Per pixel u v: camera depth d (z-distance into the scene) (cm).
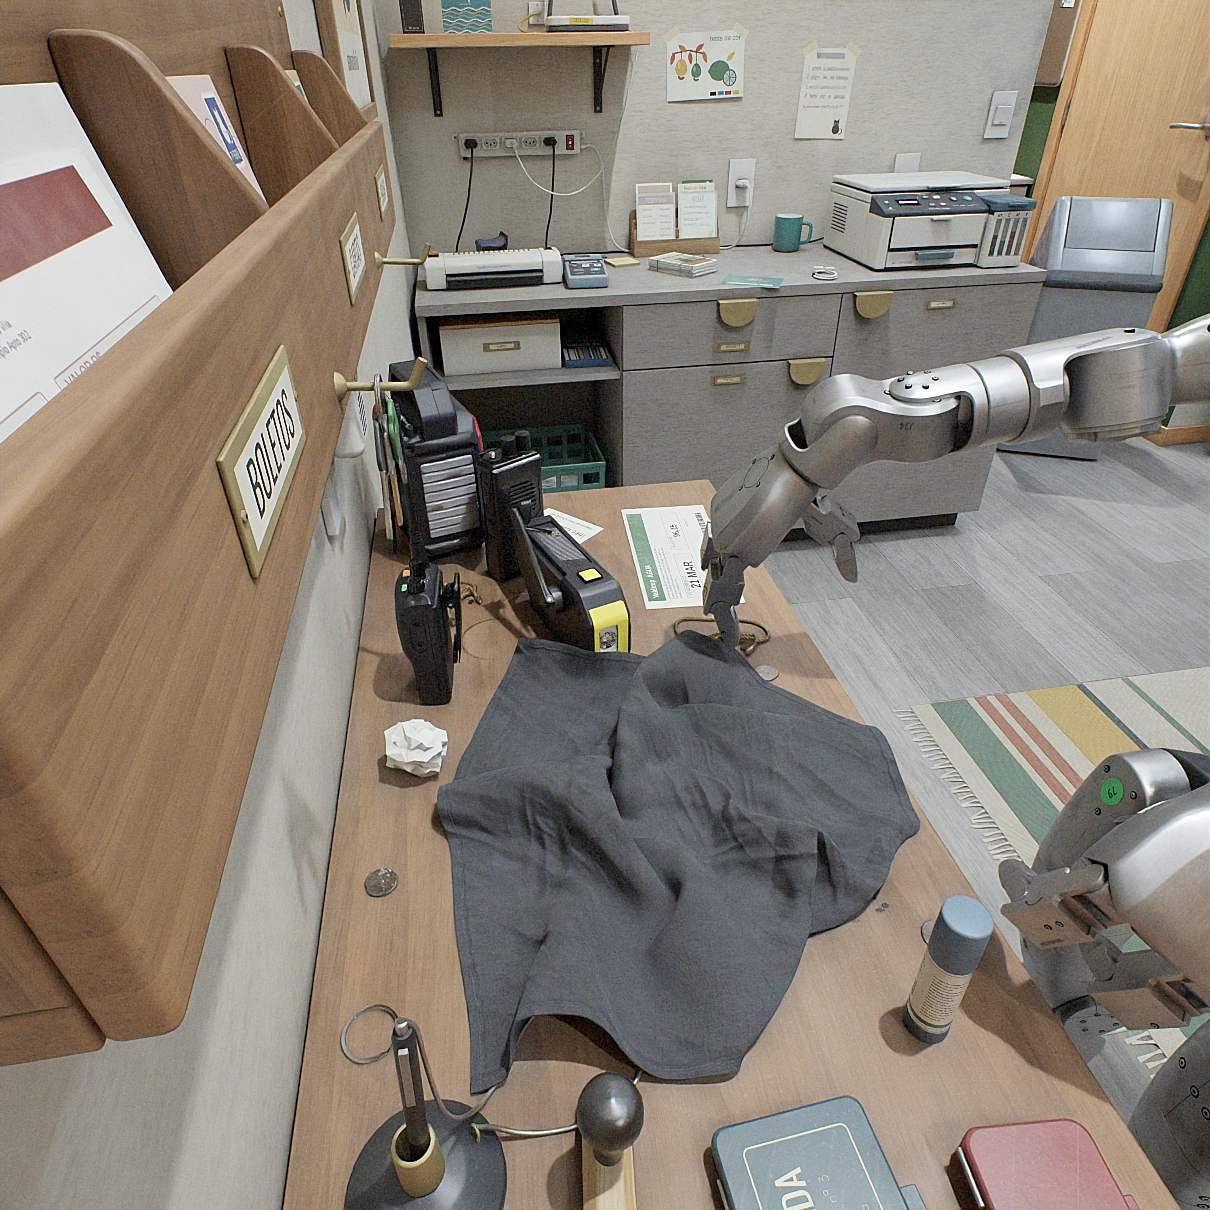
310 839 51.2
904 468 232.3
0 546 9.2
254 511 18.7
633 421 210.0
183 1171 28.9
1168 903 35.9
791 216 230.7
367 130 61.6
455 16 180.2
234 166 28.3
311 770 53.3
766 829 51.4
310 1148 39.7
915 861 53.4
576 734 63.6
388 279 147.8
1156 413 53.0
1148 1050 120.2
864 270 209.3
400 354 156.5
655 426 211.8
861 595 222.5
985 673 193.8
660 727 59.9
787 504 57.1
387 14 194.0
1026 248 363.0
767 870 50.6
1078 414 54.7
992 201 201.3
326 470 28.8
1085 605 217.0
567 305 190.6
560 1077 42.3
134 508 12.7
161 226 28.4
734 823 53.0
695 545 88.2
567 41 184.5
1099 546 242.8
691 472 221.3
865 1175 36.9
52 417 11.8
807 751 60.0
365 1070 42.7
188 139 27.1
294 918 45.9
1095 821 75.7
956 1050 43.2
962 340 213.0
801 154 227.0
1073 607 216.3
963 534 250.0
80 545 10.9
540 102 209.4
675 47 207.6
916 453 54.3
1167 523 254.1
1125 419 53.1
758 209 233.2
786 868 49.8
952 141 231.8
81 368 20.6
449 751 62.4
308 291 29.0
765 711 65.5
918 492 237.8
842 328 205.5
